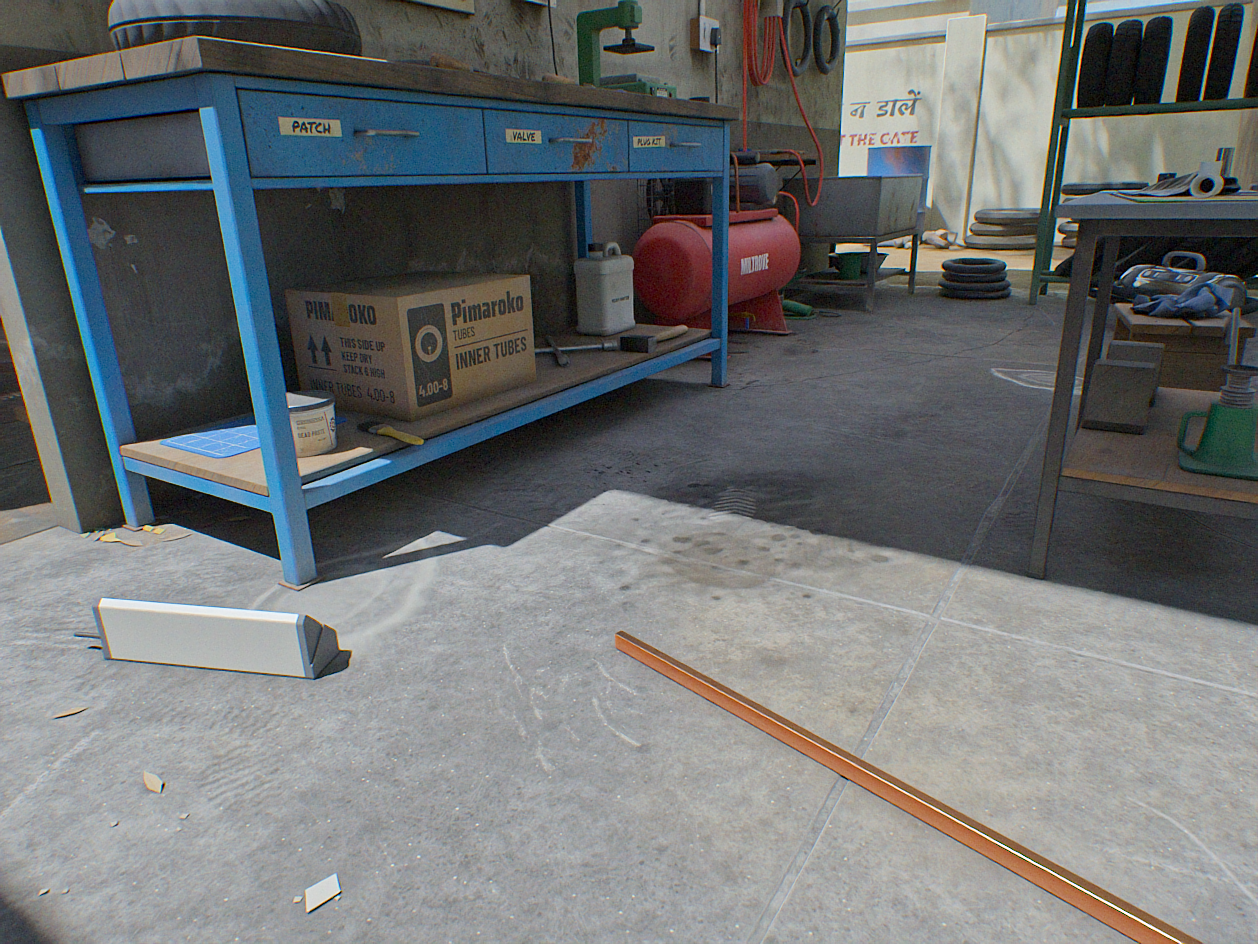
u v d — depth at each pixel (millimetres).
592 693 1106
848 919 760
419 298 1703
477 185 2449
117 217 1632
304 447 1520
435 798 925
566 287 2890
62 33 1506
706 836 861
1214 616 1252
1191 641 1188
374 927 765
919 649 1193
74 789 954
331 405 1543
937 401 2468
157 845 869
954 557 1467
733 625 1265
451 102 1543
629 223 3160
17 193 1486
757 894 789
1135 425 1455
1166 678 1104
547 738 1019
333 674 1166
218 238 1811
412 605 1352
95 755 1011
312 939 755
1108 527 1572
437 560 1512
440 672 1164
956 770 945
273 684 1146
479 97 1603
